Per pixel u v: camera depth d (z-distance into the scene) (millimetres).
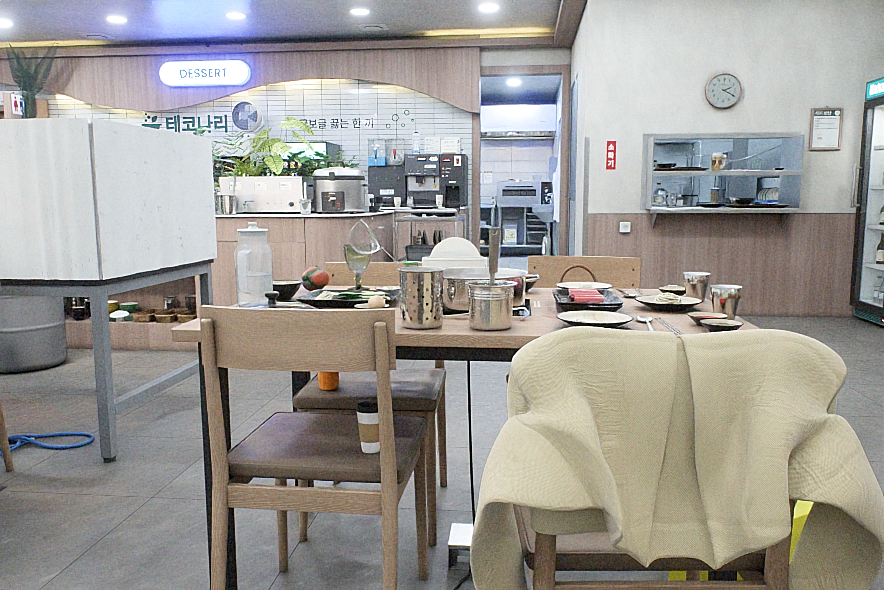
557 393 1029
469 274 1917
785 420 998
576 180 6968
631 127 6035
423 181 7835
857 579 1130
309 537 2187
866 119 5734
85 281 2703
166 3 6666
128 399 2910
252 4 6711
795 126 5895
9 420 3341
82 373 4224
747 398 1044
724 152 10154
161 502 2440
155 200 3049
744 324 1640
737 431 1057
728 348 1041
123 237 2807
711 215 6061
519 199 11790
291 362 1455
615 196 6125
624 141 6056
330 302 1893
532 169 12383
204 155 3482
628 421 1054
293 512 2360
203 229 3490
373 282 2474
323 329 1438
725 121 5948
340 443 1687
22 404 3598
